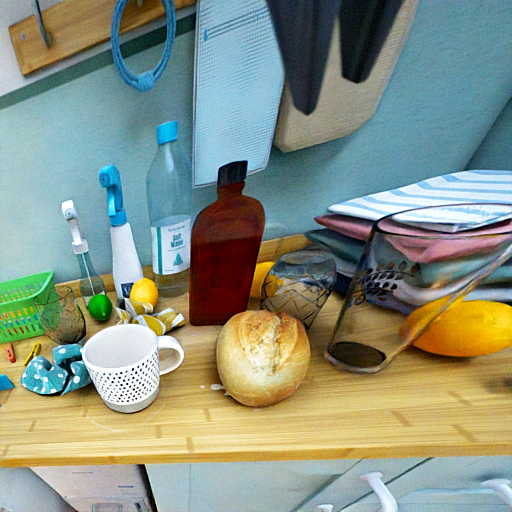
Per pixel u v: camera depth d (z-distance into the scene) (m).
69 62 0.361
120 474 0.617
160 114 0.393
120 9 0.302
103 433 0.287
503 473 0.258
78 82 0.374
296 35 0.081
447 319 0.236
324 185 0.442
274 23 0.086
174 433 0.265
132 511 0.865
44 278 0.553
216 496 0.381
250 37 0.307
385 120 0.380
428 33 0.321
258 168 0.407
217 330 0.387
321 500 0.343
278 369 0.224
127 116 0.397
